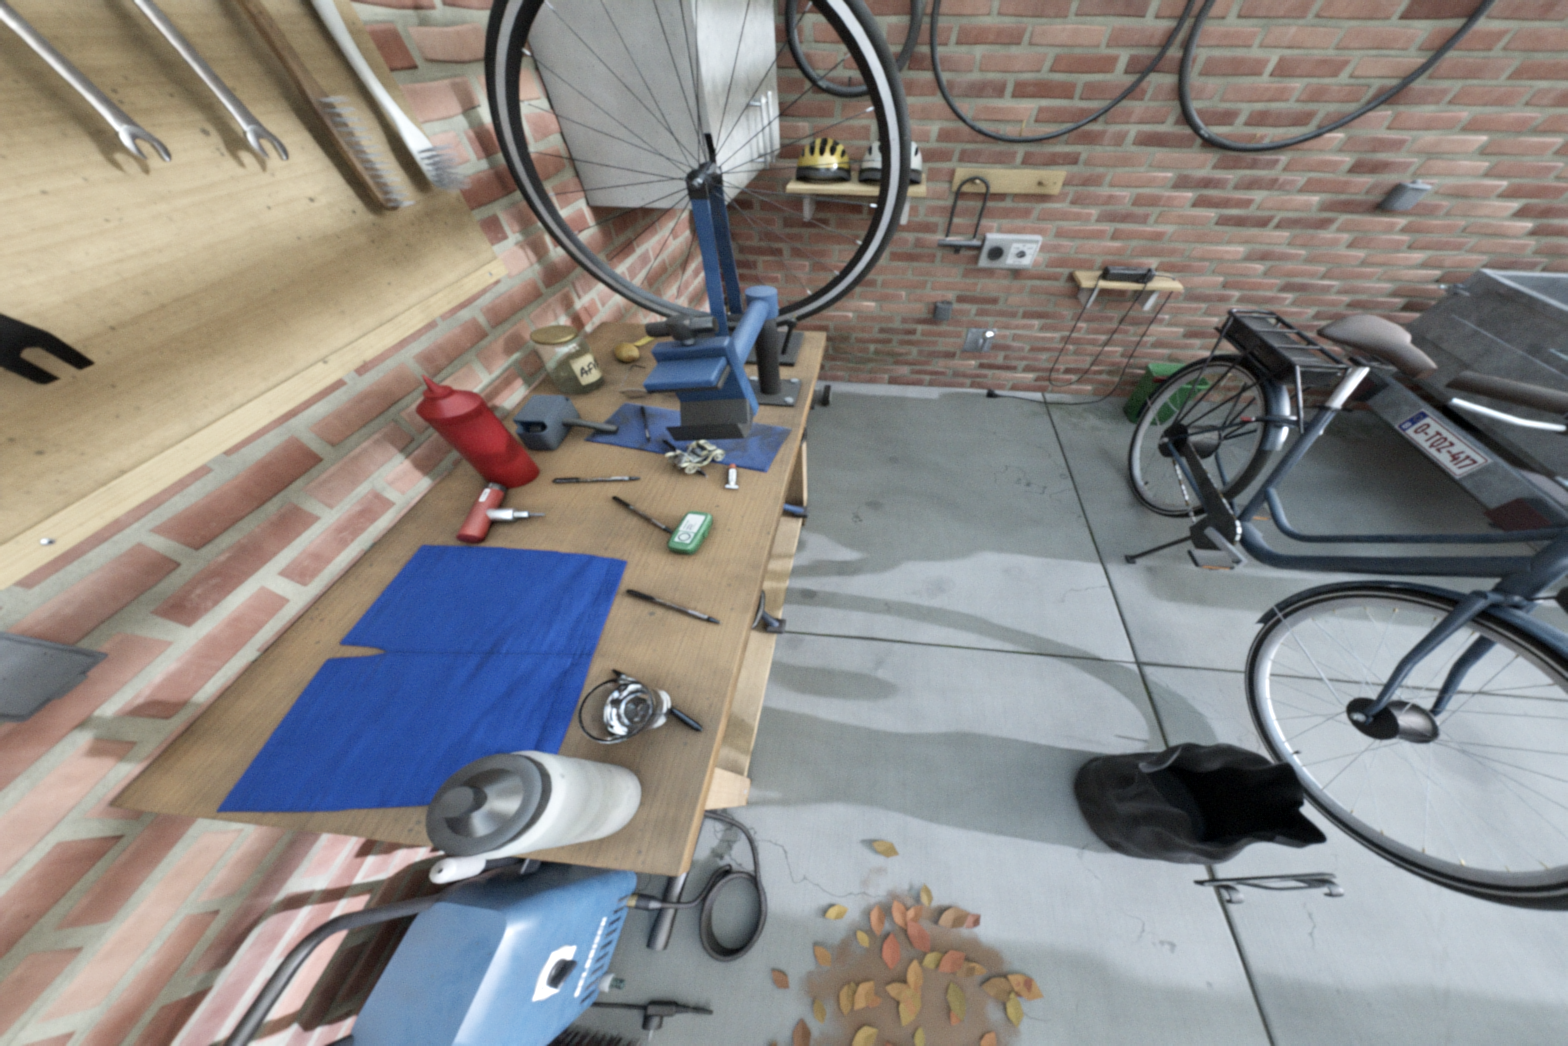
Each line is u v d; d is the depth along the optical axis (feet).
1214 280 6.304
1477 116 4.691
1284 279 6.213
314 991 2.308
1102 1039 2.991
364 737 1.672
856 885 3.517
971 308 6.988
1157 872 3.580
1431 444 5.466
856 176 5.412
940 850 3.668
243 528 1.807
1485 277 5.189
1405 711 3.164
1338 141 4.963
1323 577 5.496
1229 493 4.811
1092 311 6.849
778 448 2.810
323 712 1.731
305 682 1.816
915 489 6.490
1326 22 4.261
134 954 1.647
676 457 2.631
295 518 1.965
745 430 1.925
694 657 1.896
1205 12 4.186
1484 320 5.151
